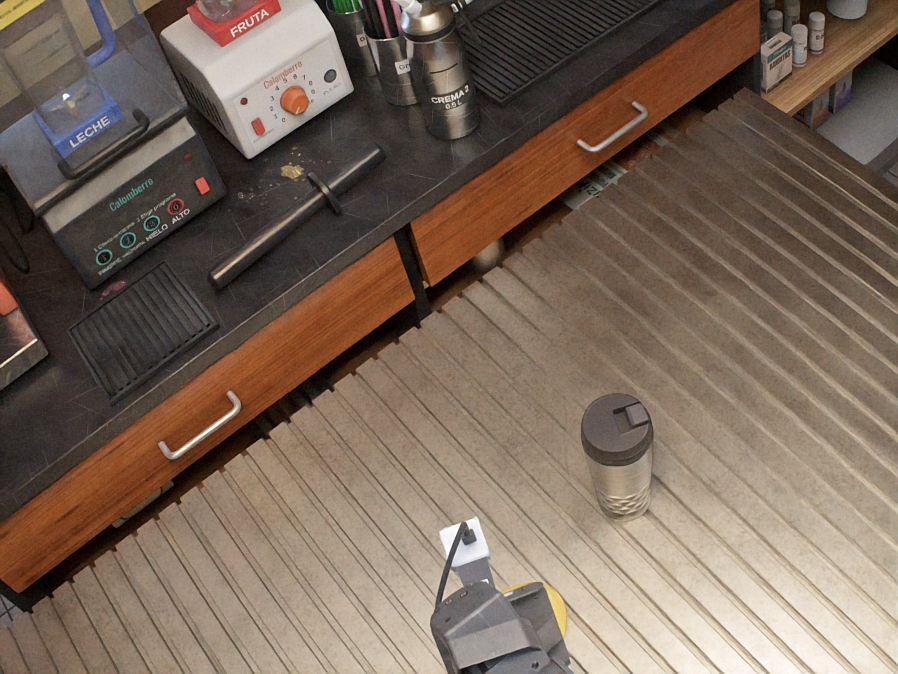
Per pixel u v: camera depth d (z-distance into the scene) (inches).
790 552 47.46
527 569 50.45
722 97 77.96
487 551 35.65
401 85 61.28
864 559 46.81
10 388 56.19
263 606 51.56
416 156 59.87
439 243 61.82
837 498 48.46
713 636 45.97
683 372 54.48
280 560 52.92
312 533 53.47
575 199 77.09
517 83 61.31
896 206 57.95
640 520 50.17
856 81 100.23
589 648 46.96
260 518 55.16
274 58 58.91
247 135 60.68
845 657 43.87
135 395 53.95
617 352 56.06
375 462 55.20
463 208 61.29
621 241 60.73
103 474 55.84
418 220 59.56
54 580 68.29
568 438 54.21
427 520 52.60
